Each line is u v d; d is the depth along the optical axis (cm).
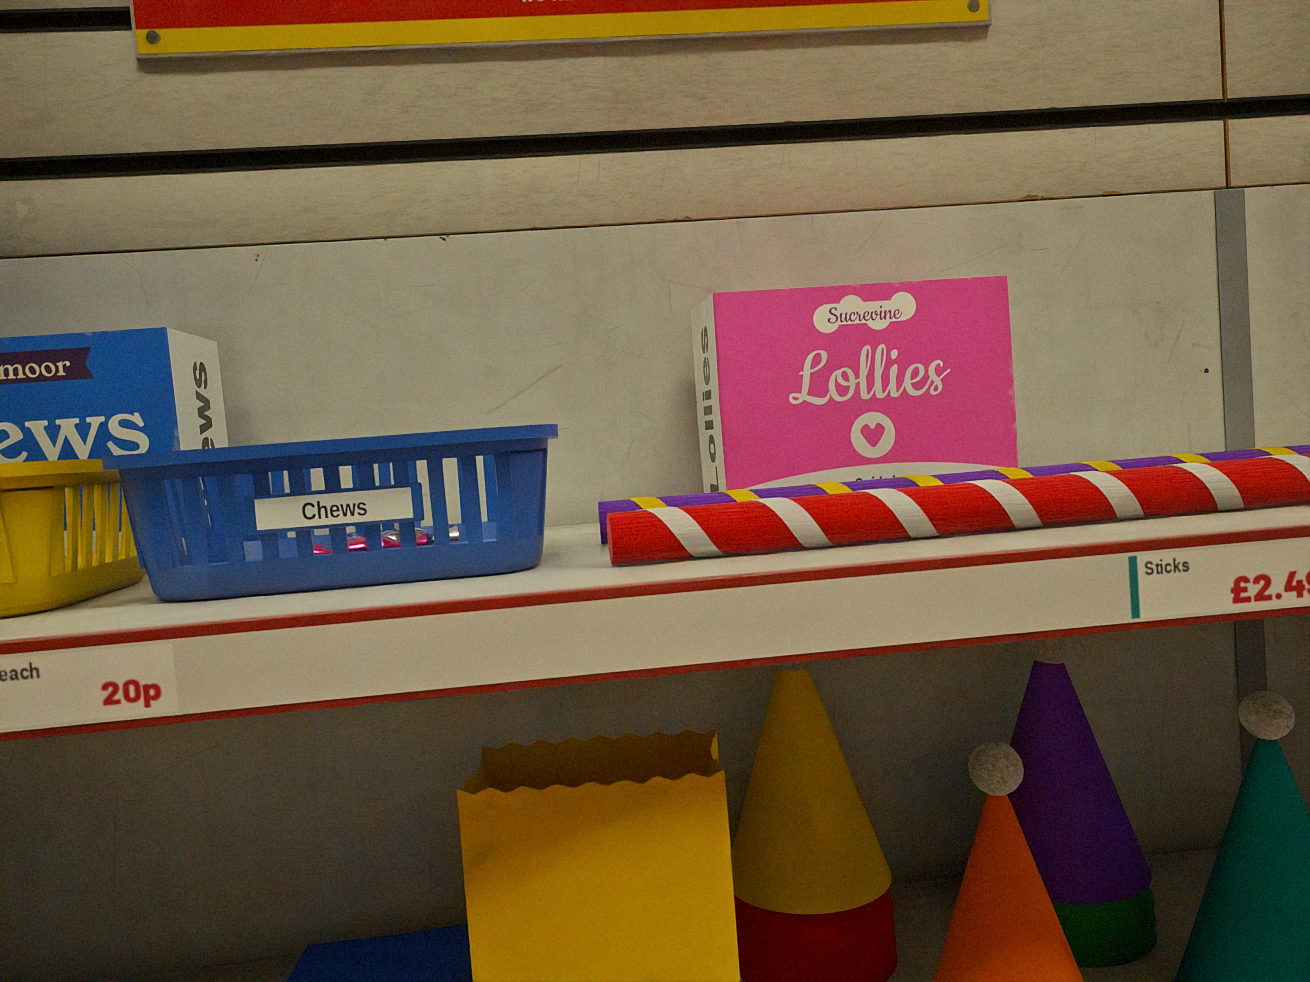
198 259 72.3
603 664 41.5
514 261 74.4
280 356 73.1
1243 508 52.5
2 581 45.7
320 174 72.8
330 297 73.3
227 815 74.2
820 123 76.0
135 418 62.0
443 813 75.6
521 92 73.9
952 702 78.9
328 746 74.6
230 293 72.6
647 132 74.8
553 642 41.2
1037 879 52.5
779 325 65.5
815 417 66.0
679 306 75.6
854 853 64.8
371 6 72.0
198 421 65.6
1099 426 79.1
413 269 73.7
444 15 72.5
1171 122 78.5
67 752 72.9
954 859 79.5
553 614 41.2
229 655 40.1
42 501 46.3
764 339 65.4
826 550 48.1
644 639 41.6
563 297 74.8
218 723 73.8
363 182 73.1
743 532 47.7
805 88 75.8
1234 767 81.3
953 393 67.1
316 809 74.7
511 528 47.6
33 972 73.4
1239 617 44.0
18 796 72.8
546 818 44.9
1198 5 78.3
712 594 41.8
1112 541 43.6
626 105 74.6
